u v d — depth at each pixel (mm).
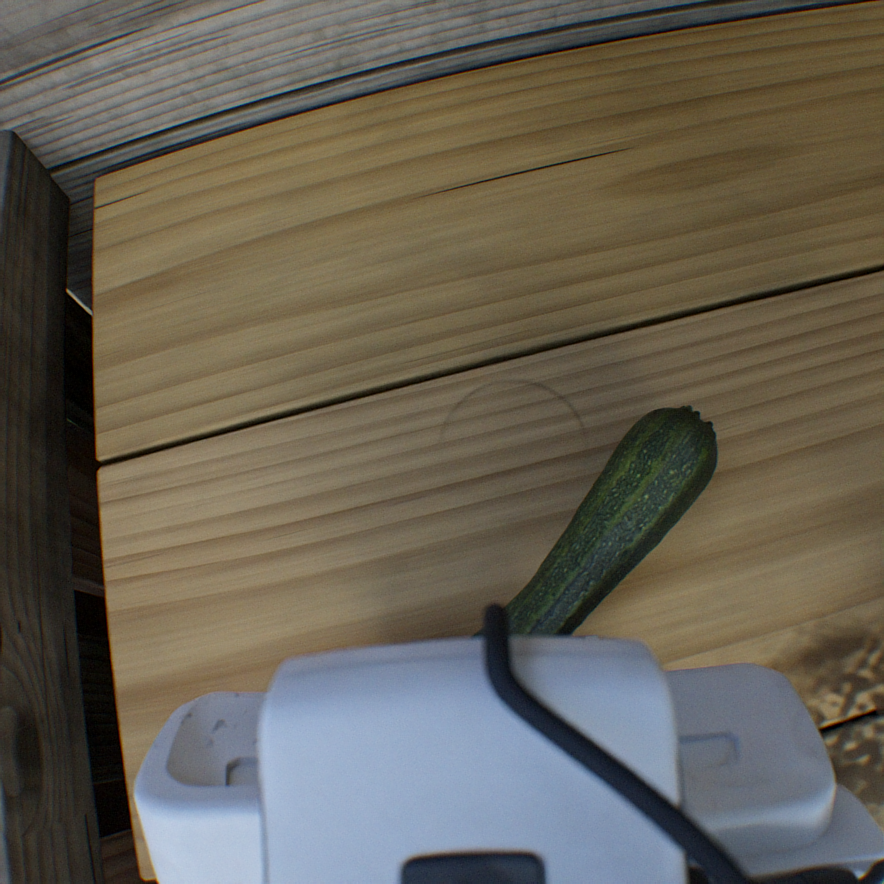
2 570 283
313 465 327
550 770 99
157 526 325
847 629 276
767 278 335
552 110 385
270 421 340
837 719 266
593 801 99
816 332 323
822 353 319
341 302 355
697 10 396
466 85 398
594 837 98
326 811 101
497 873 97
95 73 350
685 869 101
